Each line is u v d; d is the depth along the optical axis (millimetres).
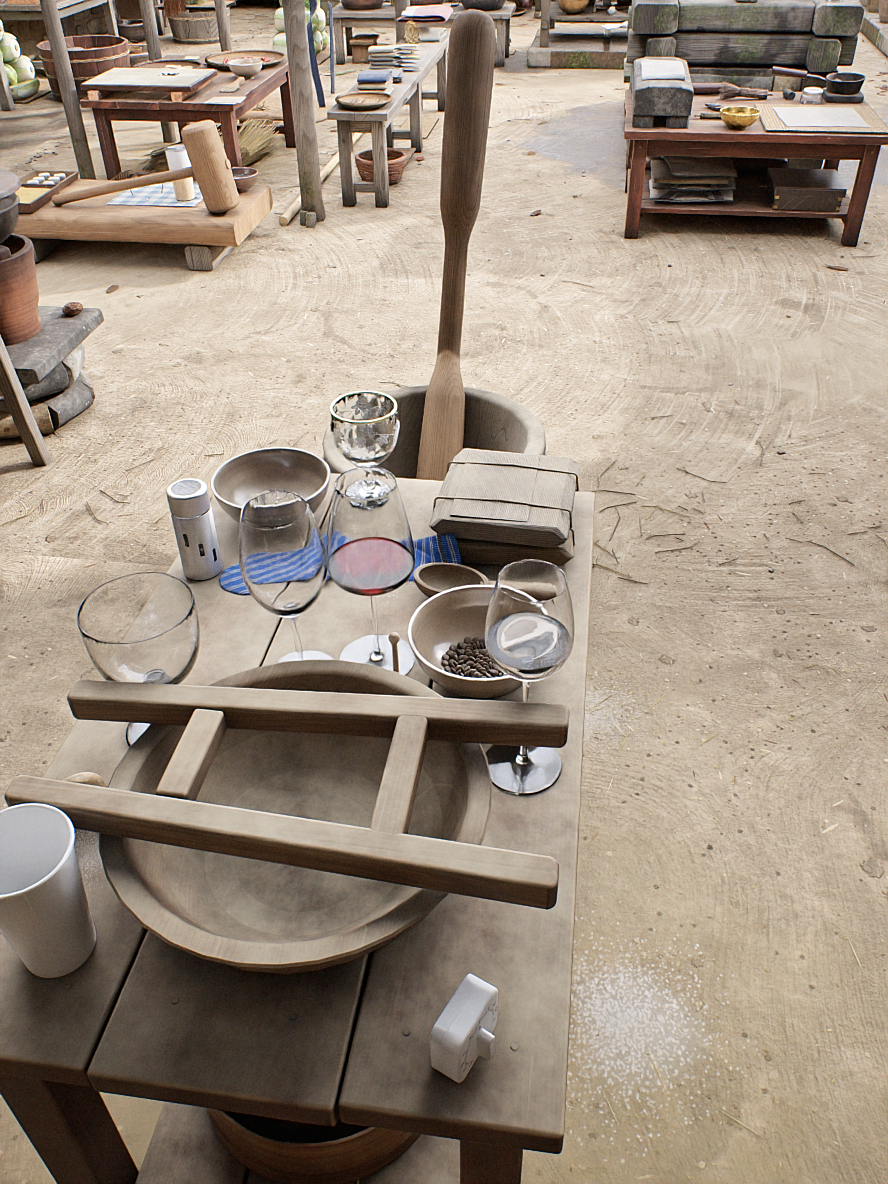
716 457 2647
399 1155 1121
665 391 2955
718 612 2131
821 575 2231
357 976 824
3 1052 777
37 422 2741
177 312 3481
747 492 2509
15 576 2266
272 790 961
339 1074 761
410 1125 745
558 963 831
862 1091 1329
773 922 1534
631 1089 1335
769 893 1575
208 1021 795
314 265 3832
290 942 809
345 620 1192
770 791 1739
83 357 2864
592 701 1920
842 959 1483
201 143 3534
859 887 1581
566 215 4273
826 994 1439
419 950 843
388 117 4128
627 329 3315
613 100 5993
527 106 5898
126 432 2798
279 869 891
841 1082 1339
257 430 2798
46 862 834
